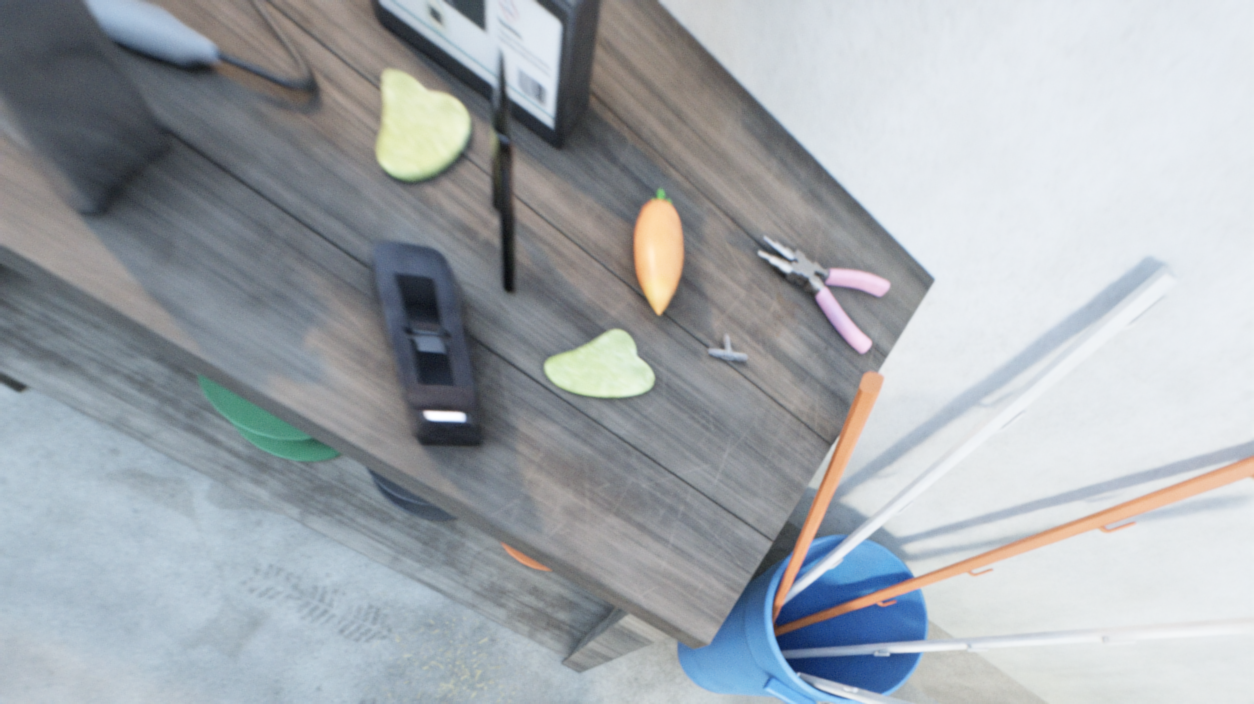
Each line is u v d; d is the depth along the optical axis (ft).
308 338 1.118
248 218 1.080
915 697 5.343
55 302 2.642
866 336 1.639
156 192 1.028
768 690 2.892
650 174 1.387
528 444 1.278
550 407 1.296
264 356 1.090
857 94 1.407
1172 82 1.170
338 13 1.136
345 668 3.570
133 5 0.958
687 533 1.426
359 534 3.114
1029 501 2.456
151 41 0.990
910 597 3.107
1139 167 1.312
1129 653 3.238
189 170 1.046
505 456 1.259
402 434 1.181
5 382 2.906
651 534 1.389
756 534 1.501
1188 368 1.675
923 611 3.052
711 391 1.451
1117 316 1.530
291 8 1.106
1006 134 1.358
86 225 0.992
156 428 2.782
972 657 4.185
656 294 1.280
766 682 2.917
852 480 2.841
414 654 3.719
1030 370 1.892
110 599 3.139
